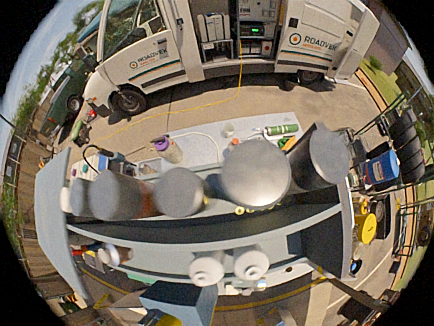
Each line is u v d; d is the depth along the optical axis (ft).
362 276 2.509
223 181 0.343
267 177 0.334
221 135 3.196
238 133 3.177
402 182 1.924
